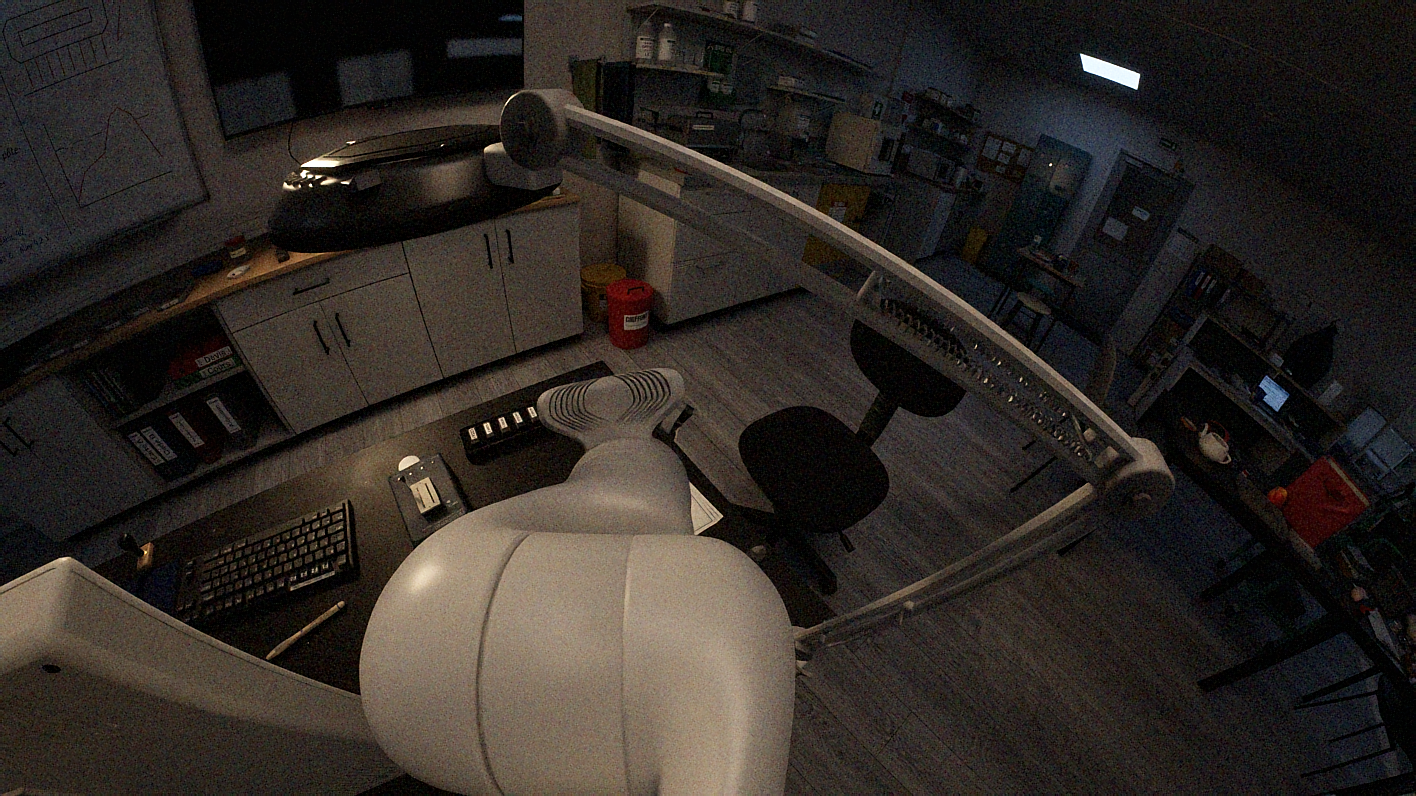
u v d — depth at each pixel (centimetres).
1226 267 206.2
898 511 151.9
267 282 94.2
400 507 49.4
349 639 36.2
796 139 243.7
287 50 73.1
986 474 172.3
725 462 162.3
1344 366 129.1
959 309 13.6
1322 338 143.2
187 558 34.2
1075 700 89.5
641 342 211.9
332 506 47.4
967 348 266.5
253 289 91.5
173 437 90.8
